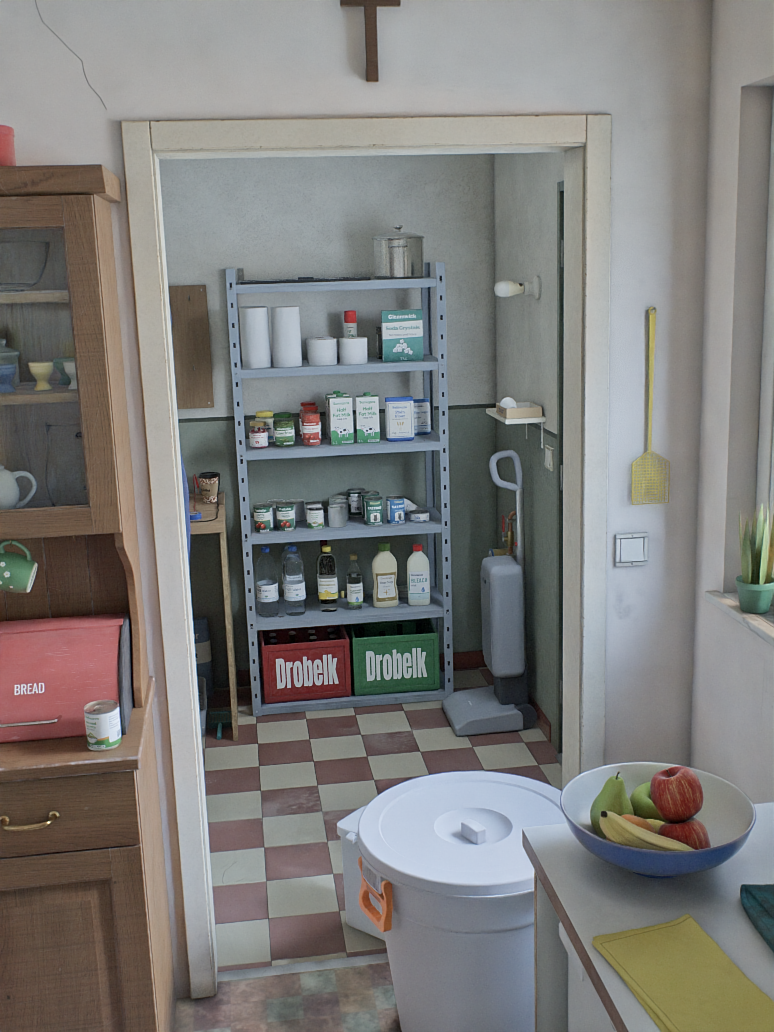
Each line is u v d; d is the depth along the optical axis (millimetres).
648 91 2538
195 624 4783
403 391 4789
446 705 4576
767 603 2488
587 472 2699
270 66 2413
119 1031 2362
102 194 2156
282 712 4645
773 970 1453
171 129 2400
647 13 2501
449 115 2487
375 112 2464
